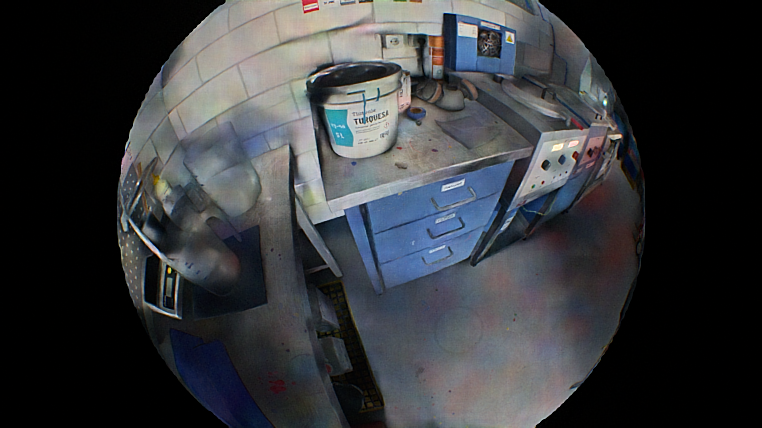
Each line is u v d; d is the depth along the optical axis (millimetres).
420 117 607
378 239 682
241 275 340
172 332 234
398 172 473
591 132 583
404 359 946
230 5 244
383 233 665
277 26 518
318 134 607
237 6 291
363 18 613
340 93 358
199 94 570
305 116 917
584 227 1255
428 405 753
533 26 631
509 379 752
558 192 888
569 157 647
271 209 441
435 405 746
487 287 1138
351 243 1411
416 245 803
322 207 1422
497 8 570
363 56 769
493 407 649
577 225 1281
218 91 621
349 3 506
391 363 938
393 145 536
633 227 1023
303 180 1202
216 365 218
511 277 1149
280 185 485
